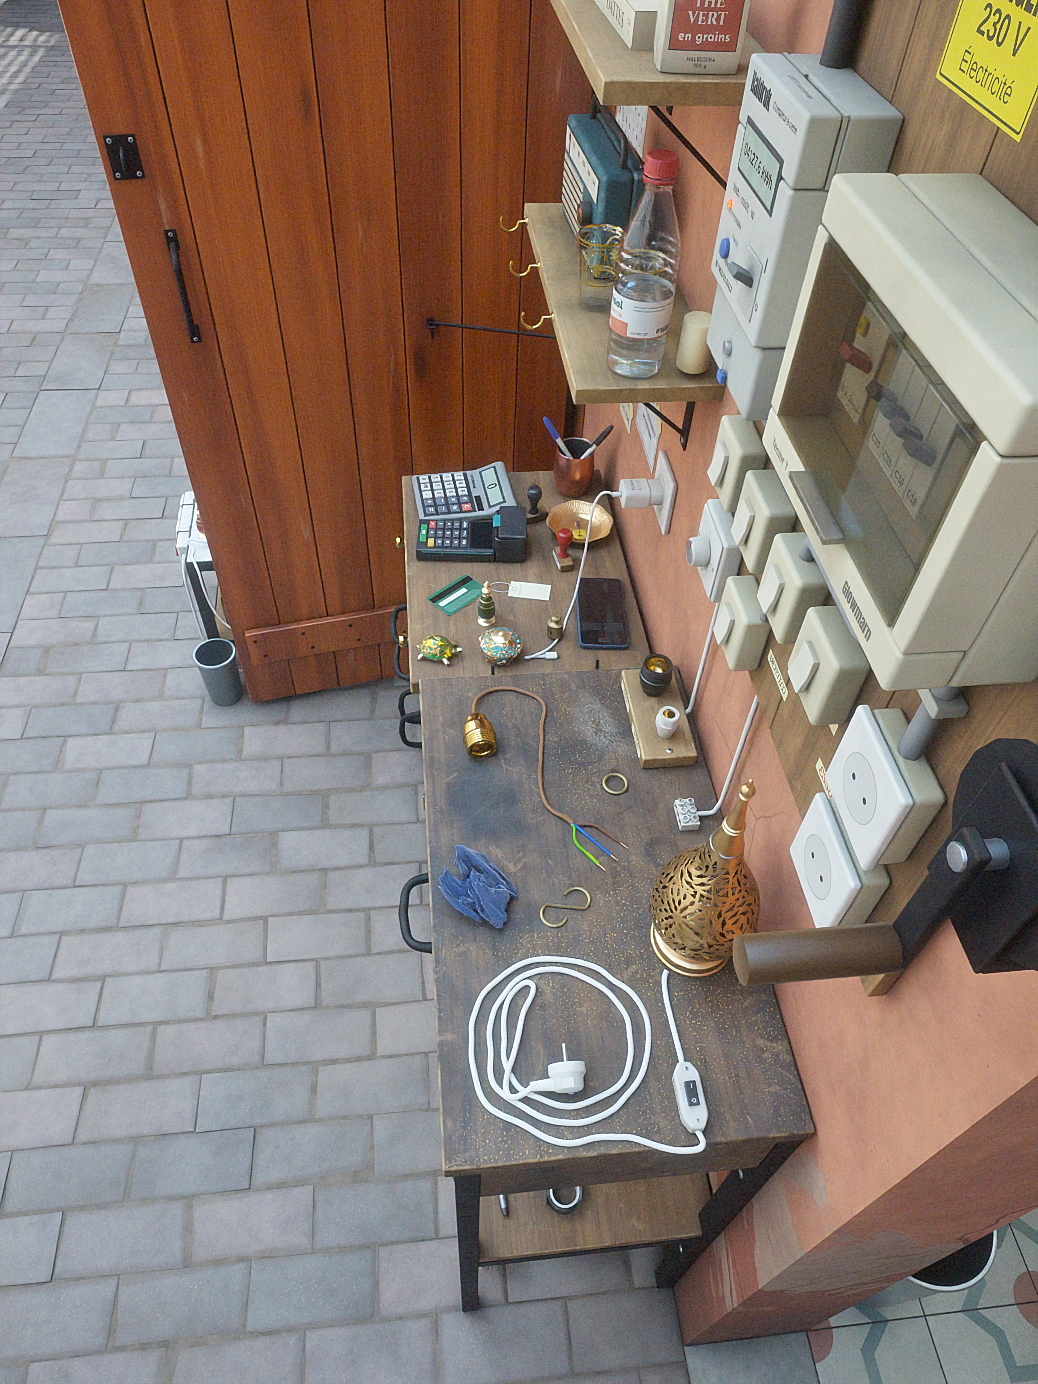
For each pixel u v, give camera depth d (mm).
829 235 527
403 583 2130
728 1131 875
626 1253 1551
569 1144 858
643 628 1421
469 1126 870
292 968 1856
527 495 1542
